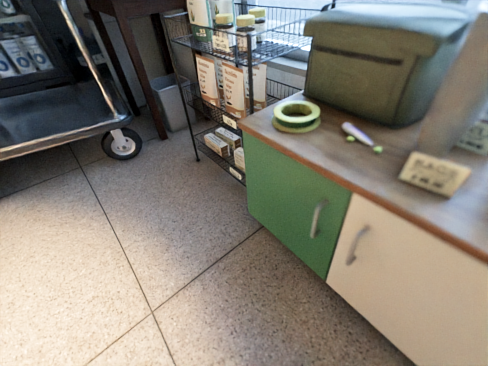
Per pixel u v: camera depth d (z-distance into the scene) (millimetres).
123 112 1268
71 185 1311
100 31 1514
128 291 860
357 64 595
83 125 1186
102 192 1250
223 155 1214
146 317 793
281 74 1080
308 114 674
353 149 555
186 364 698
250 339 726
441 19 488
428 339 540
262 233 985
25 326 814
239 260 906
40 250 1021
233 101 936
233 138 1233
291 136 616
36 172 1420
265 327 745
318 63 680
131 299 839
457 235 381
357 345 703
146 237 1018
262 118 699
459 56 408
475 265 391
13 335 799
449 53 526
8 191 1314
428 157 440
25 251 1025
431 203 428
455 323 469
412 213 415
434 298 477
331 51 635
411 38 498
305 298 796
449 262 420
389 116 590
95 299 852
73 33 1015
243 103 927
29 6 1683
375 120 622
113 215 1126
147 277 889
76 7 2315
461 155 513
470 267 398
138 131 1697
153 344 739
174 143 1550
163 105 1507
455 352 502
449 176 430
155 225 1061
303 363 681
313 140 594
